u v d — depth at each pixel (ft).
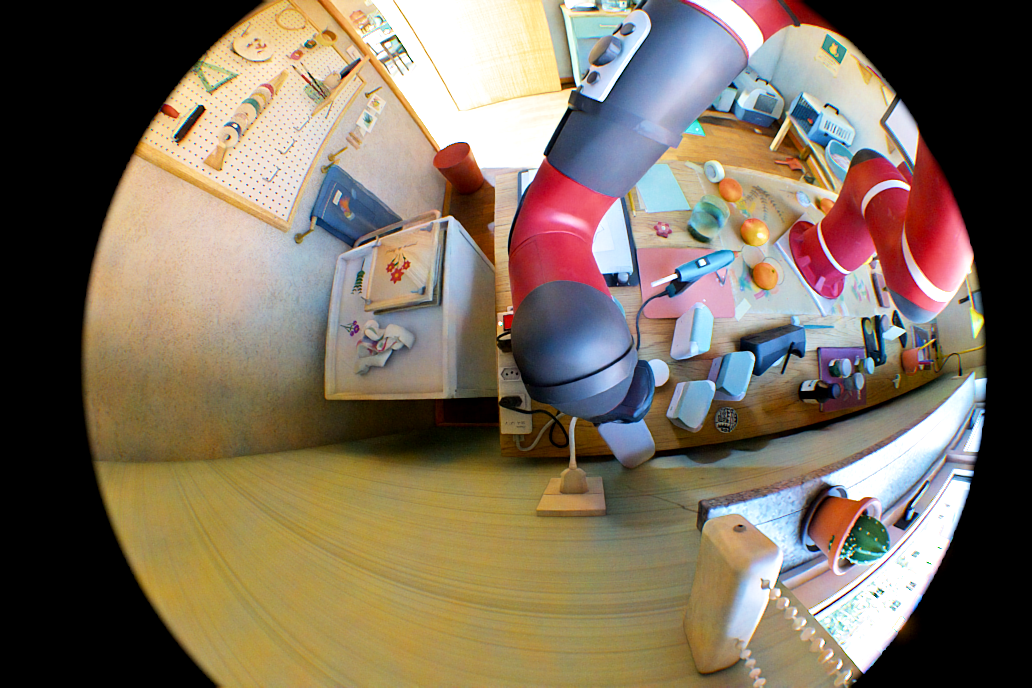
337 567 0.458
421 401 3.904
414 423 3.667
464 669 0.238
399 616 0.346
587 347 0.561
